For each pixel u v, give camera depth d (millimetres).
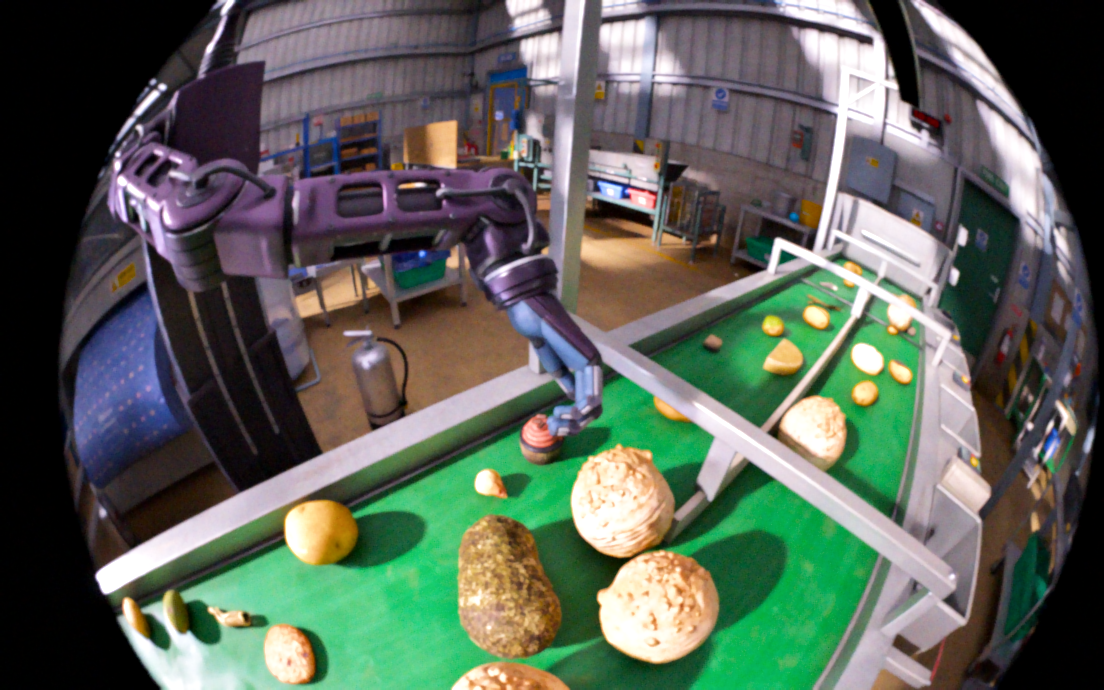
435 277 2530
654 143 4647
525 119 4877
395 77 5970
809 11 2113
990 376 2257
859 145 2585
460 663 315
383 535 430
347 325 2427
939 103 1617
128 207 116
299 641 270
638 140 4800
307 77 4523
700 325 915
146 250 257
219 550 310
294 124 5026
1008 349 1970
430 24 5529
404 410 1811
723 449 416
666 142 3517
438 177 264
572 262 621
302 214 200
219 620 237
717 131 3979
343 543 368
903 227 1487
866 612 324
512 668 247
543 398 645
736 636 352
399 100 6390
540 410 659
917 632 305
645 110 4478
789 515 495
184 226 135
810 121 3026
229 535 321
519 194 286
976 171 1664
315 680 246
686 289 3256
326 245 224
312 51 4152
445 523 460
